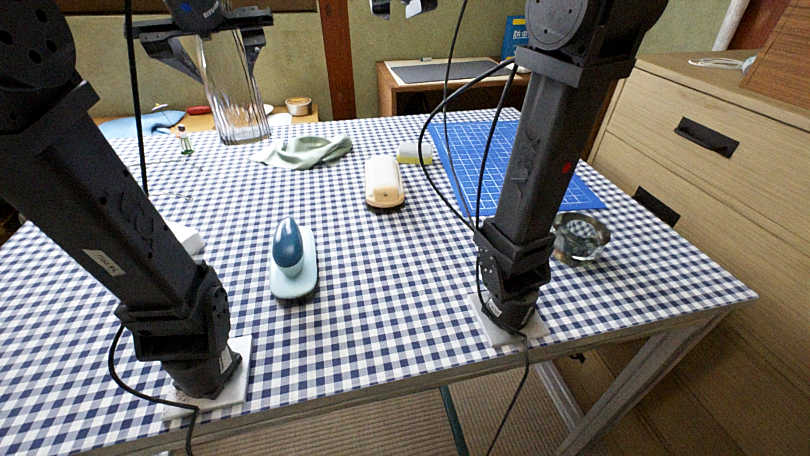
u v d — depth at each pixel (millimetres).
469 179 766
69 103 203
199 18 397
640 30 251
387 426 1139
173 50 426
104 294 505
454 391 1231
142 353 345
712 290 528
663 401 857
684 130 715
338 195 714
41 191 209
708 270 561
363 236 614
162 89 1305
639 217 670
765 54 595
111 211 236
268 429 1127
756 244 619
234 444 1092
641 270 559
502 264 394
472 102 1597
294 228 501
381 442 1102
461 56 1473
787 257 577
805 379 575
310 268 506
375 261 566
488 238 413
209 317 343
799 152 546
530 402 1205
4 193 209
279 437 1109
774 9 888
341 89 1447
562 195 353
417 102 1539
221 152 854
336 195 714
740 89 629
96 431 364
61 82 185
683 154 728
